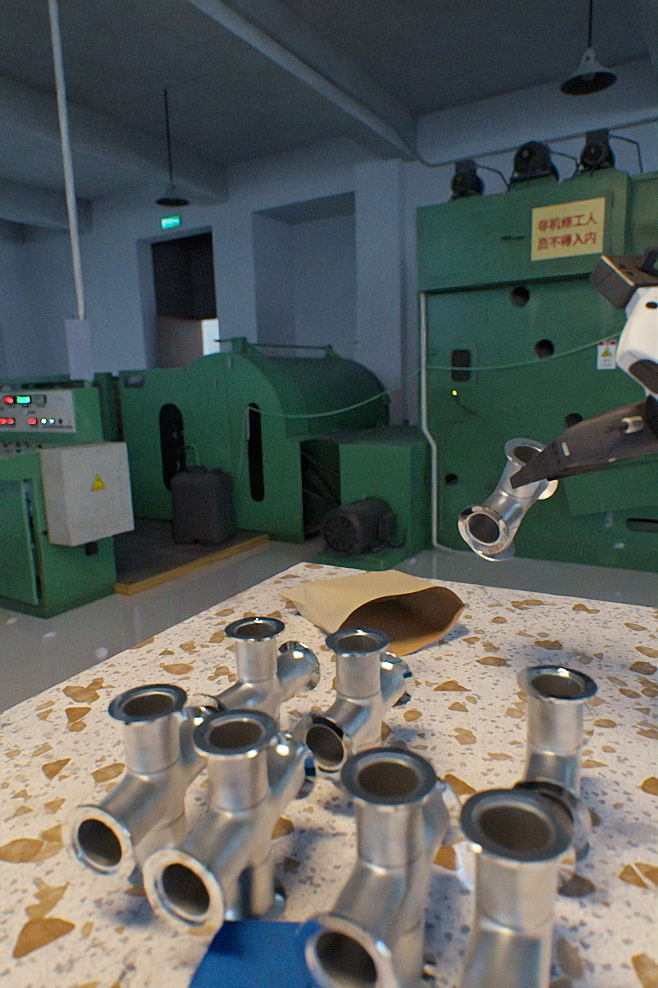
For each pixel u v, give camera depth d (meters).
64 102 3.409
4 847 0.490
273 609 0.987
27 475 3.258
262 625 0.593
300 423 4.835
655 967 0.373
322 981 0.320
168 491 5.391
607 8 4.979
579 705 0.443
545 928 0.308
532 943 0.302
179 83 6.004
